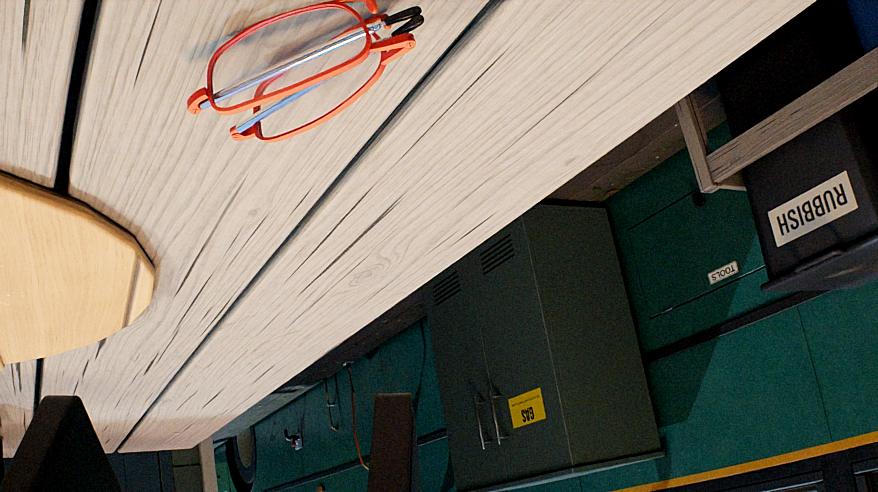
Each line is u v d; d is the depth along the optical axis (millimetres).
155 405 761
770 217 1532
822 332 1879
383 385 4056
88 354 536
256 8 219
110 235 331
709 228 2220
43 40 211
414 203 376
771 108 1537
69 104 1228
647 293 2437
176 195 323
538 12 244
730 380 2138
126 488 2539
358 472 4318
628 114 323
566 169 367
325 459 4746
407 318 3618
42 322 426
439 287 2800
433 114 297
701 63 290
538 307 2299
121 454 2573
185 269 408
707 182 1624
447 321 2749
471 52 261
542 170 364
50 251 334
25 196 283
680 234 2320
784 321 1985
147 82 242
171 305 461
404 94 280
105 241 335
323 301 504
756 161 1569
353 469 4378
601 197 2557
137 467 2582
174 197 325
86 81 239
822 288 1621
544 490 2866
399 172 340
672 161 2355
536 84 288
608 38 265
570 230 2454
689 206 2289
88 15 1283
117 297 407
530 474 2308
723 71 1654
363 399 4269
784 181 1504
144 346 538
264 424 5819
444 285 2770
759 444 2036
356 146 311
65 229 315
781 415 1978
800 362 1934
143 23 214
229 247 389
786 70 1504
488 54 263
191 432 952
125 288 396
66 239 325
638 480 2441
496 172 358
